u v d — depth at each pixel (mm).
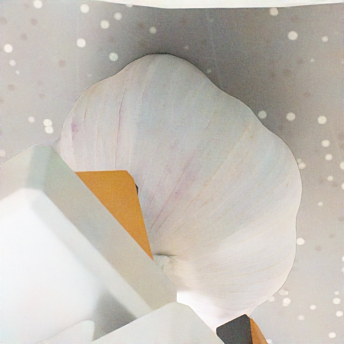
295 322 205
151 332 79
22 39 172
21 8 168
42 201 83
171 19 168
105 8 168
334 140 180
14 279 87
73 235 85
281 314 204
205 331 82
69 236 85
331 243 193
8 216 82
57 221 84
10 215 82
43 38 171
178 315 80
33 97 178
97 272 87
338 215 189
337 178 185
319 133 180
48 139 183
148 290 94
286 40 170
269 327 206
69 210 86
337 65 172
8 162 90
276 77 174
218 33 170
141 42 171
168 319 80
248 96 176
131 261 94
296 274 198
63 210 85
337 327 205
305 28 168
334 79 173
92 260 87
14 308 89
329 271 197
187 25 169
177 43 171
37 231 83
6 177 87
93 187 106
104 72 175
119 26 170
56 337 90
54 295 88
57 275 87
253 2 74
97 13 168
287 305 202
